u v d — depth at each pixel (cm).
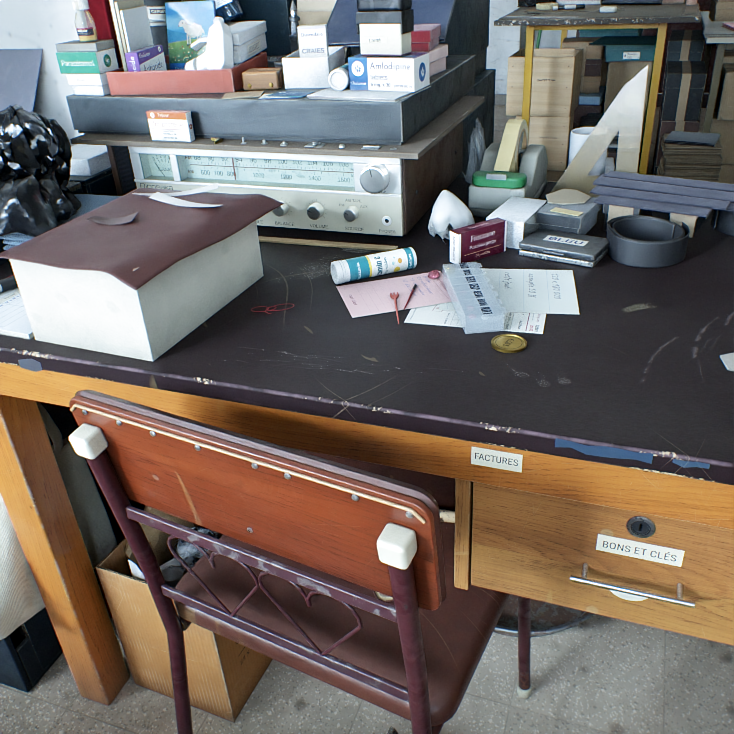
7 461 103.2
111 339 84.0
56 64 138.7
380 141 106.8
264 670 134.4
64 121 144.5
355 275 98.4
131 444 73.8
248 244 98.2
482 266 102.1
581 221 105.9
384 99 103.1
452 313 89.7
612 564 78.1
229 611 84.4
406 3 103.3
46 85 141.8
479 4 176.0
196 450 68.4
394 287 97.0
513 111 344.5
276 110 109.8
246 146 110.6
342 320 89.7
